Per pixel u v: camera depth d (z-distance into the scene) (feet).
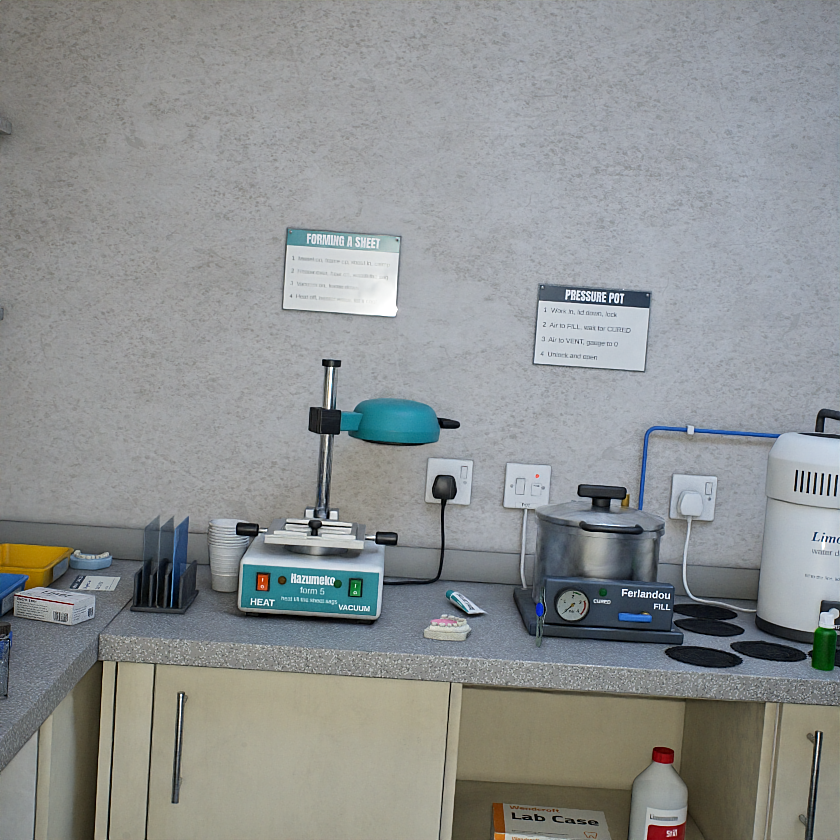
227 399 7.722
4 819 5.784
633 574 6.724
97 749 6.765
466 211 7.661
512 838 6.575
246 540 7.079
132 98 7.560
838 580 6.733
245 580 6.472
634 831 6.495
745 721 6.615
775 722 6.318
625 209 7.681
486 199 7.657
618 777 7.911
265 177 7.616
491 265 7.691
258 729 6.185
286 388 7.725
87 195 7.601
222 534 7.004
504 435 7.779
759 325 7.759
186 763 6.191
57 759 5.894
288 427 7.745
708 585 7.843
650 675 6.073
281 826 6.228
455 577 7.802
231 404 7.725
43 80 7.539
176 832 6.218
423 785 6.227
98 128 7.570
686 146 7.658
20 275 7.631
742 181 7.684
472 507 7.812
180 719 6.026
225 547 7.004
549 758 7.891
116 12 7.516
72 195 7.599
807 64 7.634
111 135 7.575
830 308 7.760
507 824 6.690
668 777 6.455
